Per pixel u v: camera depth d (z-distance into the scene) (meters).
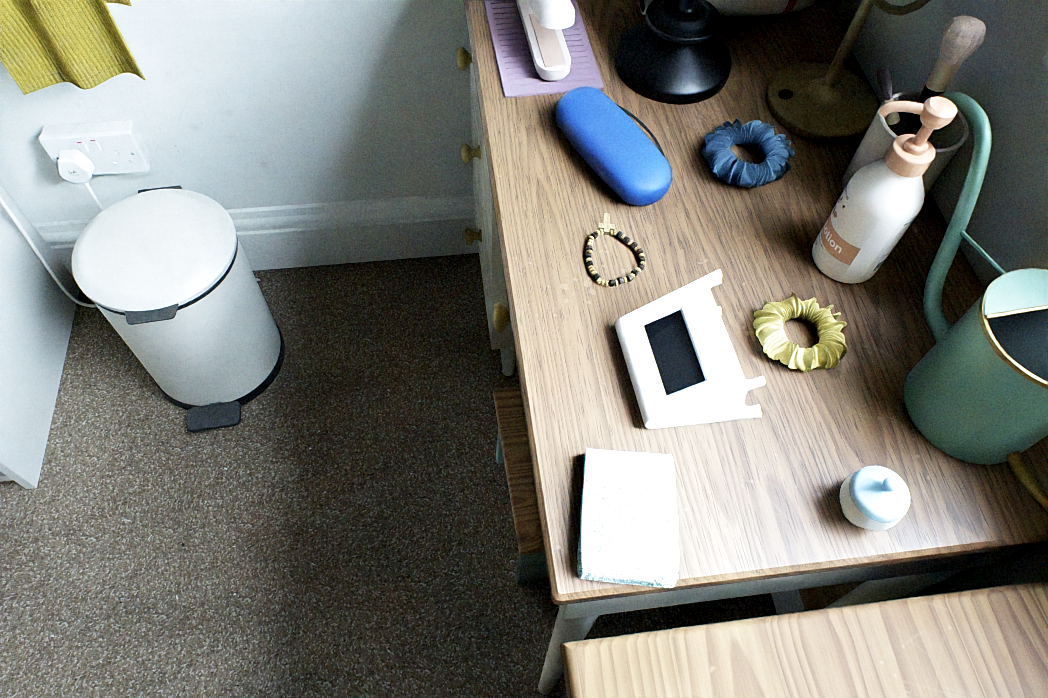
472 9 0.907
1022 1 0.672
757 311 0.664
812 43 0.895
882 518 0.548
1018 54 0.681
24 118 1.249
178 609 1.249
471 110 1.286
